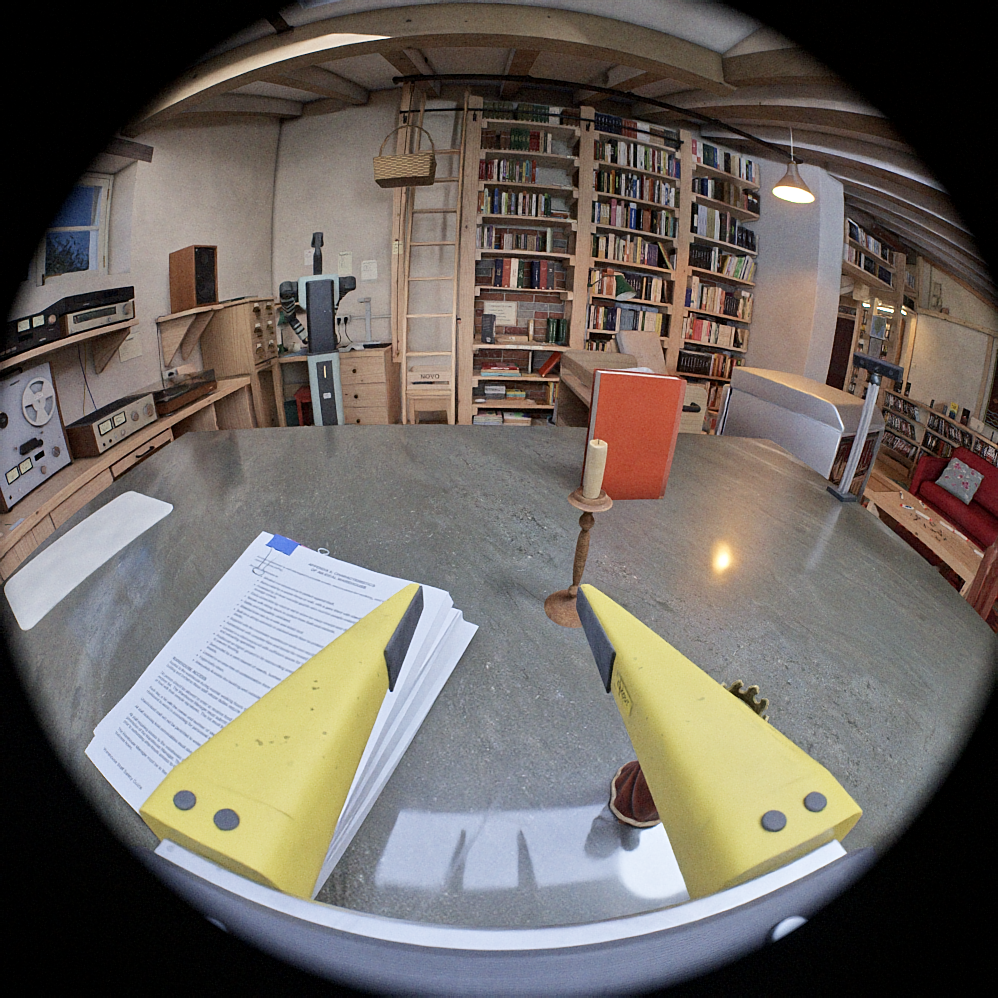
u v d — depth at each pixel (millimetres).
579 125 2237
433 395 3115
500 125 2262
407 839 185
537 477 696
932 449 2698
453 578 447
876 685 260
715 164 2368
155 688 189
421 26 759
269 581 313
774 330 2793
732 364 3296
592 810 211
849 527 561
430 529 536
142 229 1163
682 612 400
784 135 1491
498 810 213
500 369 3199
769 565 472
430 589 342
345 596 317
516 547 507
